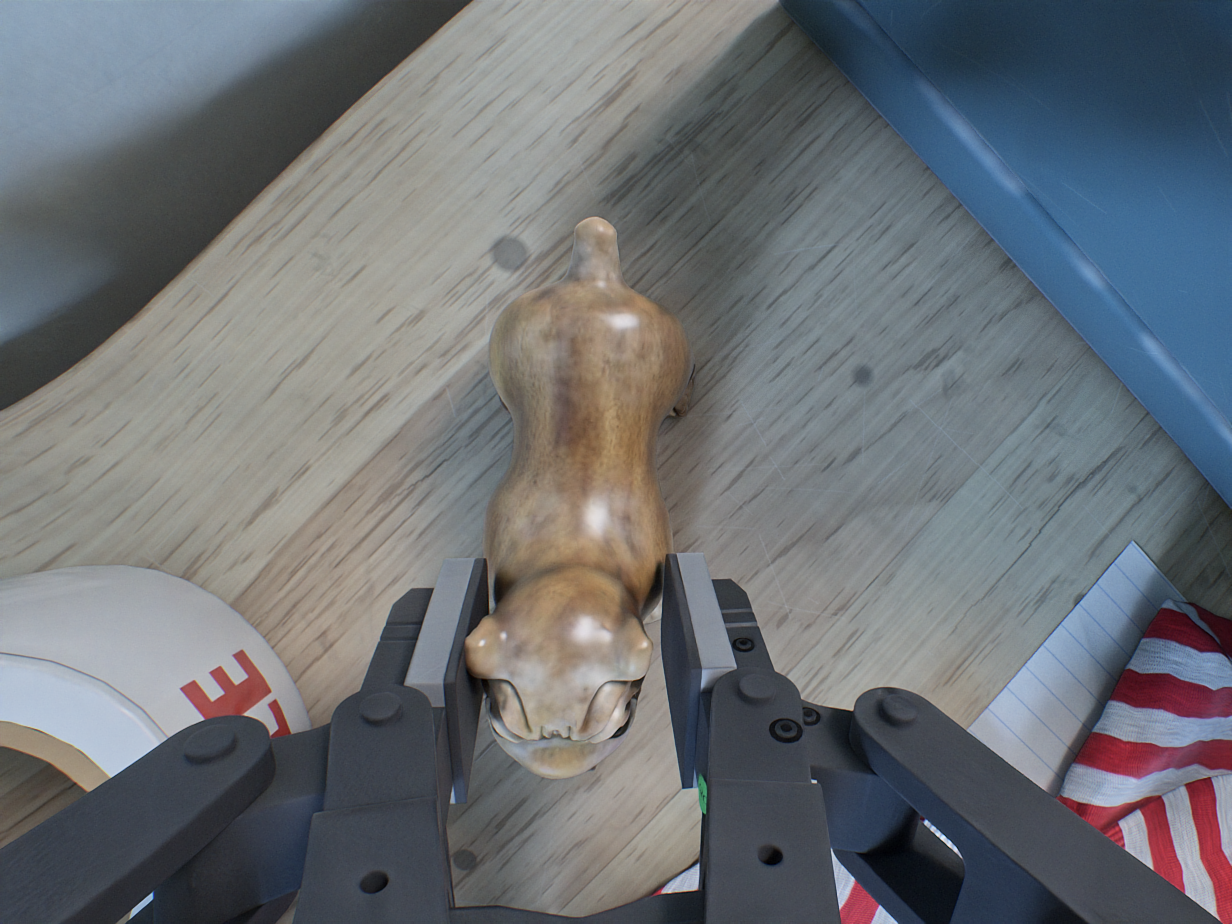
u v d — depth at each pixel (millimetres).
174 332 163
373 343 171
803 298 190
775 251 188
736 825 74
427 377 173
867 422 193
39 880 68
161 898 79
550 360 131
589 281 134
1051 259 179
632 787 182
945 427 197
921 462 195
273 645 167
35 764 159
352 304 170
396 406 172
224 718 84
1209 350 160
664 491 183
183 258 195
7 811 159
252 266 166
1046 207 165
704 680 108
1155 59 114
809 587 190
